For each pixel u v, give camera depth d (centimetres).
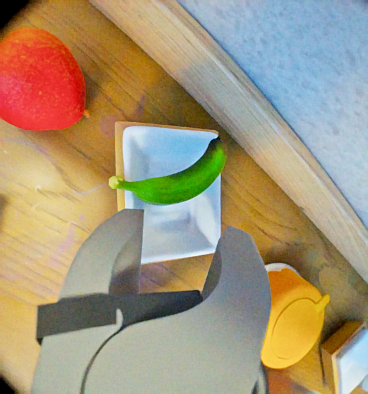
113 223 12.2
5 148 18.2
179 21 17.0
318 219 32.3
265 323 8.5
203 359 7.0
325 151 22.6
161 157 21.9
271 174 29.4
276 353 25.9
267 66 18.2
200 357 7.1
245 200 29.0
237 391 6.4
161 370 6.5
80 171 21.0
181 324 7.9
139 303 8.5
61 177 20.4
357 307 41.7
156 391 6.0
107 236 11.0
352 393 45.5
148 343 7.1
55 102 15.1
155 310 8.6
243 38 17.1
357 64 13.6
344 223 28.7
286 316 26.2
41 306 7.1
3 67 12.2
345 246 34.3
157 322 7.8
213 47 18.4
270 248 31.1
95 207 21.8
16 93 13.2
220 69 19.1
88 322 7.1
